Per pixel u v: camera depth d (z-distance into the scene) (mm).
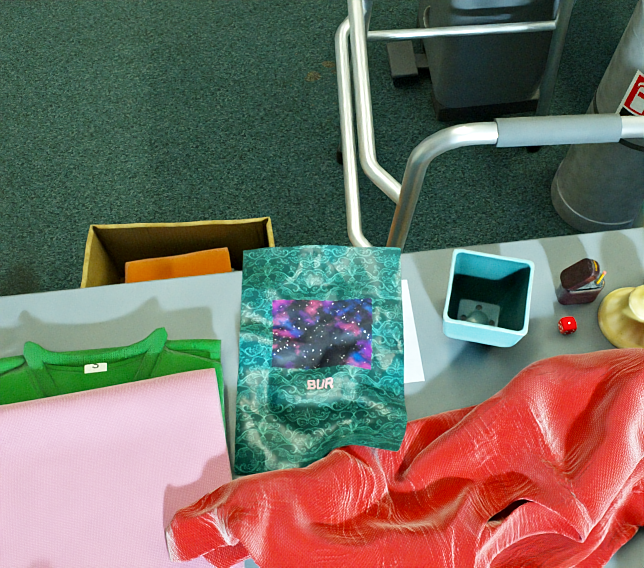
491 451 869
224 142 1957
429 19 1894
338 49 1429
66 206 1885
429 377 941
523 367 946
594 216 1794
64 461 856
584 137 950
